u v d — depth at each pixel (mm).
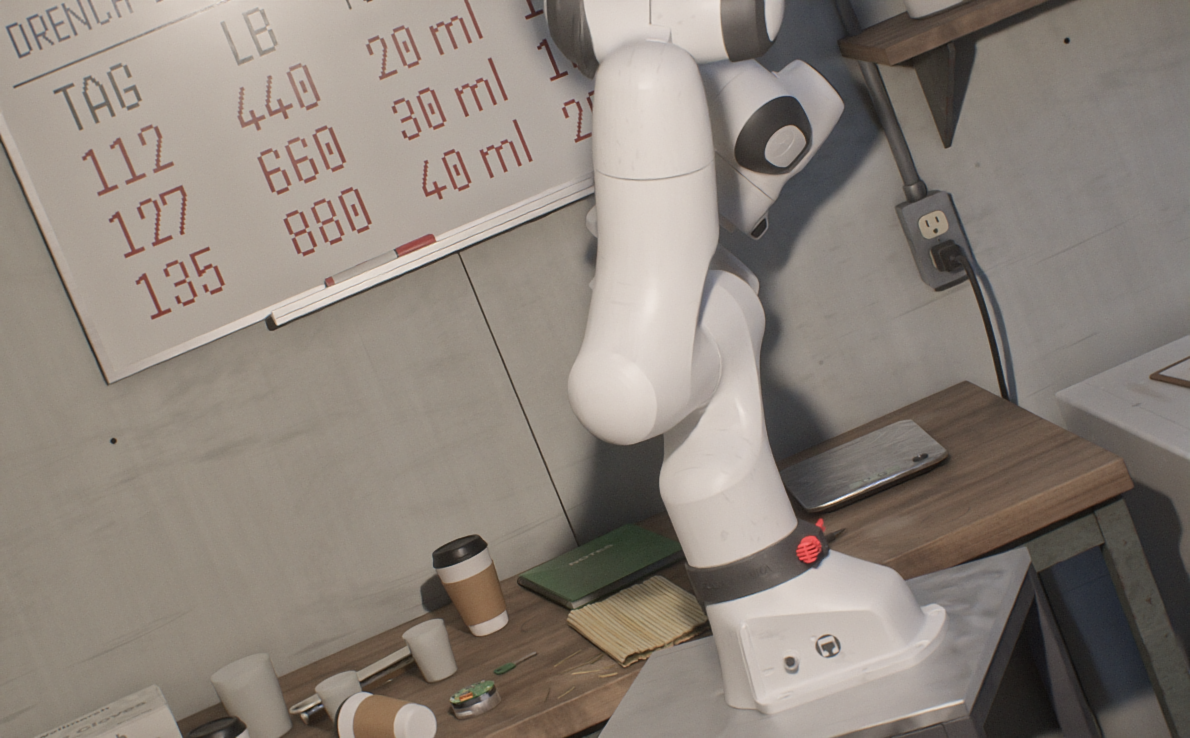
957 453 3820
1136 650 4219
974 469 3731
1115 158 4126
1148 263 4152
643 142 3040
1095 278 4142
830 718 3082
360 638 4041
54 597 3969
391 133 3947
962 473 3734
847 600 3153
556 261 4020
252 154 3922
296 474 4000
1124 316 4156
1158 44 4116
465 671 3737
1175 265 4159
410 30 3934
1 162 3888
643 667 3450
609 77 3044
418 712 3502
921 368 4119
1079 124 4112
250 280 3941
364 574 4031
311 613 4026
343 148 3939
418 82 3944
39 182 3883
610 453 4064
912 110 4072
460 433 4028
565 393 4044
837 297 4088
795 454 4091
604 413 3074
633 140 3042
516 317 4021
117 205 3902
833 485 3820
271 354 3975
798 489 3860
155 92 3892
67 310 3925
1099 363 4159
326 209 3946
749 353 3187
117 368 3928
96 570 3973
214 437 3976
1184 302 4167
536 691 3562
